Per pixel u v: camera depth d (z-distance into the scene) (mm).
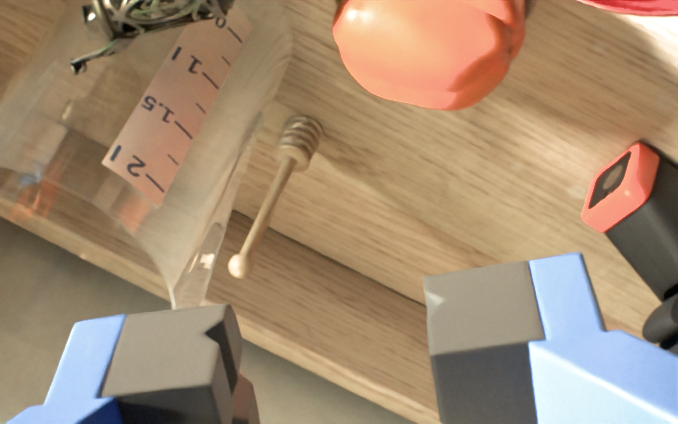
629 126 697
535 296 121
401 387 810
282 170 745
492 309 118
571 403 109
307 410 815
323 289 830
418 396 811
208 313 127
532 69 690
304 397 819
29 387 761
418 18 603
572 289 119
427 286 124
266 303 811
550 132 717
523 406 115
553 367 110
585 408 108
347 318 824
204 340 122
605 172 716
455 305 120
